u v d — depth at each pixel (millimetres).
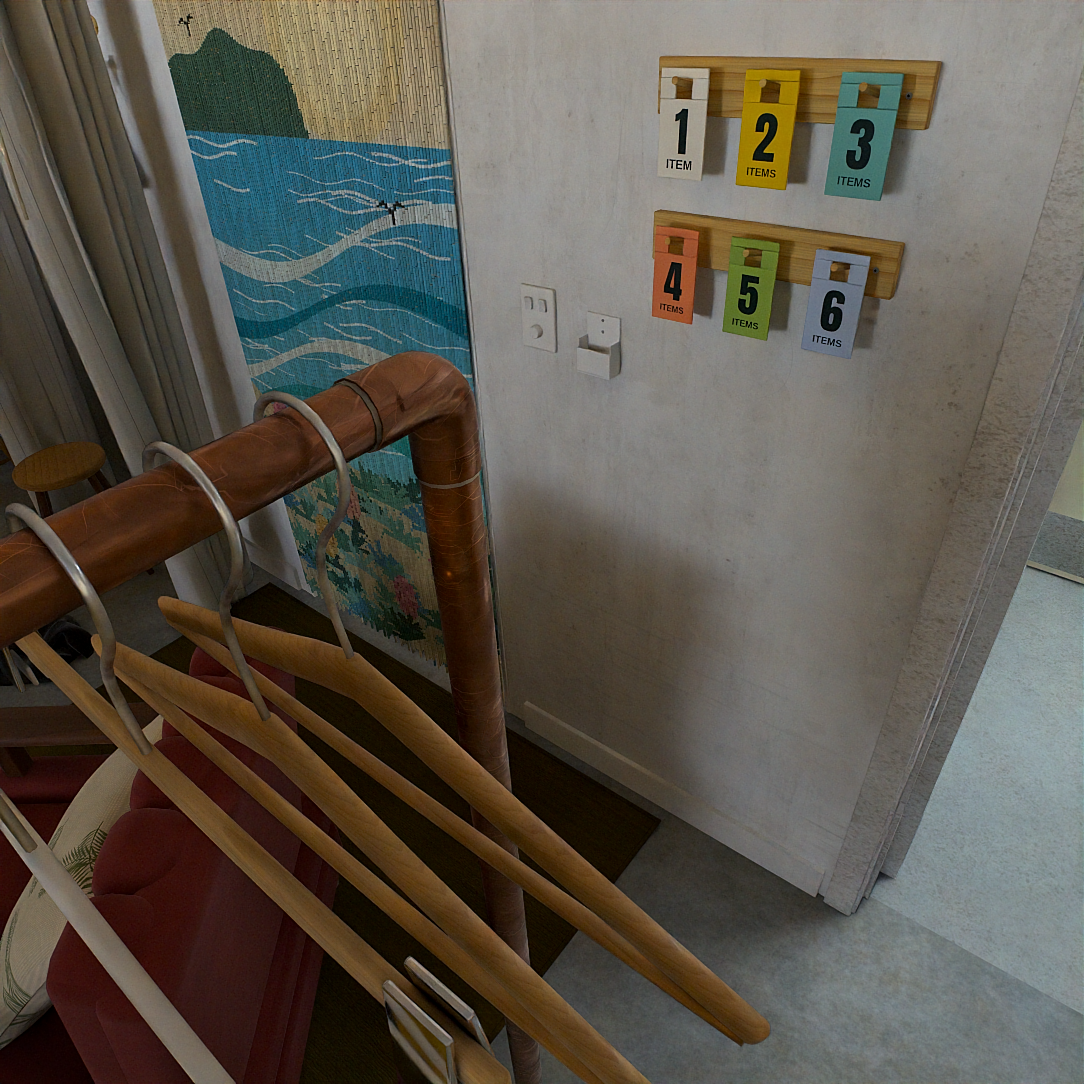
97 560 222
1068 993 1480
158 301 1993
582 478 1525
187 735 412
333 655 349
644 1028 1475
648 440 1373
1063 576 2512
